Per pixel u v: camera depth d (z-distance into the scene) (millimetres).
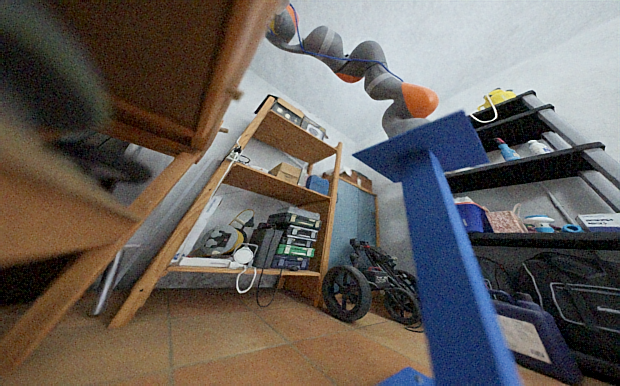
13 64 99
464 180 1277
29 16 91
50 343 415
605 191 888
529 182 1166
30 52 94
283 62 1927
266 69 2027
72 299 391
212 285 1078
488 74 1797
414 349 608
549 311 691
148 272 595
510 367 271
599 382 543
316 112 2562
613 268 661
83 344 426
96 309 568
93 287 801
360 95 2204
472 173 1169
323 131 1792
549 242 851
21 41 89
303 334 617
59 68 106
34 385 306
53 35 101
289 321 715
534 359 568
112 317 572
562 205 1021
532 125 1149
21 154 86
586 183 1014
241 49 277
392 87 719
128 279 875
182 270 653
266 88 2135
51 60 101
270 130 1525
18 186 111
